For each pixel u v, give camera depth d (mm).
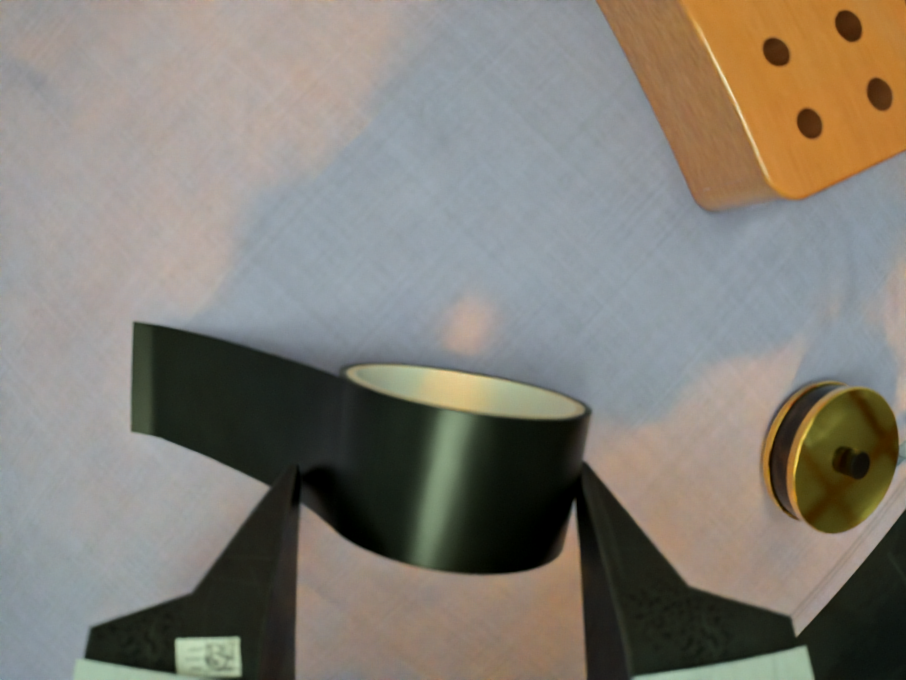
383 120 188
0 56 177
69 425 191
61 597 196
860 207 198
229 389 178
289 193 188
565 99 190
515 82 189
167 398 189
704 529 205
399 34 185
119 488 194
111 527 195
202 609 117
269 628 118
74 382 190
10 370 188
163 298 189
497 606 204
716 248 197
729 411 202
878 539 211
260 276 190
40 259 185
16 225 183
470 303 194
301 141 187
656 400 200
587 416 150
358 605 201
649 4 157
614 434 200
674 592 123
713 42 143
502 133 190
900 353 204
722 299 198
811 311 200
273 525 139
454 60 187
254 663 108
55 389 189
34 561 194
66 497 193
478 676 206
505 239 193
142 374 190
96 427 191
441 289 193
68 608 196
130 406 191
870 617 216
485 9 186
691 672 106
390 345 194
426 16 185
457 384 191
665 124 187
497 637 205
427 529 135
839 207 198
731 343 200
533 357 197
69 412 190
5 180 182
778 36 141
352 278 192
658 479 202
